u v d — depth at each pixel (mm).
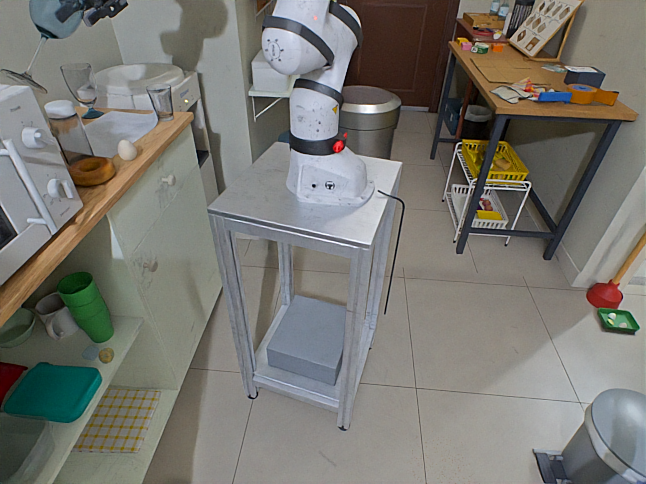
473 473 1231
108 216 882
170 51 1560
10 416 870
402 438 1311
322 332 1341
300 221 857
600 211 1730
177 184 1224
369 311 1441
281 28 674
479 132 3016
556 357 1577
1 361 978
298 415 1366
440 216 2347
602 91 1579
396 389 1452
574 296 1848
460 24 2984
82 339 1035
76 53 1334
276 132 2383
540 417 1379
